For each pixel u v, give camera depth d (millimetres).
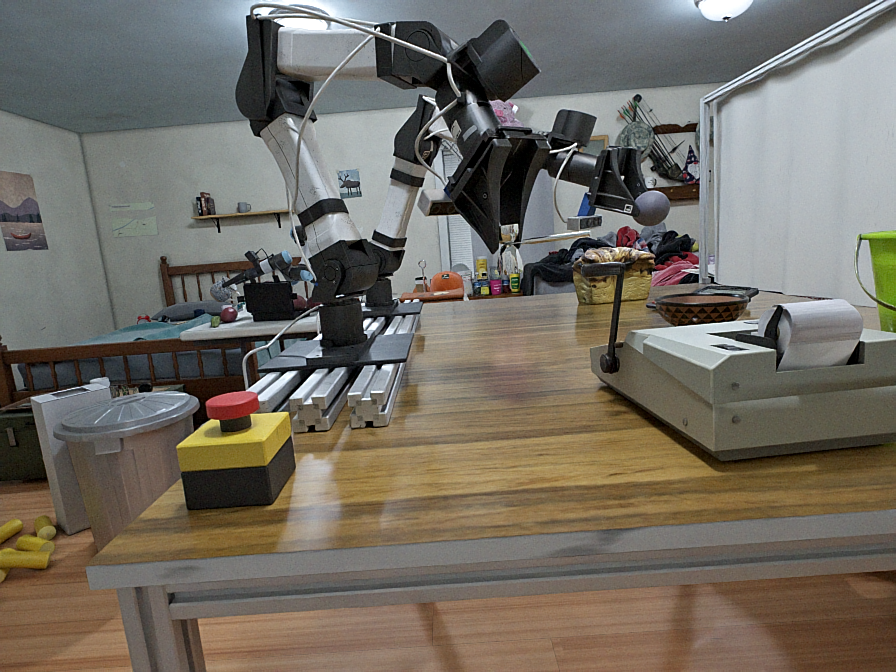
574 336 975
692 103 4742
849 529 339
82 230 4730
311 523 374
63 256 4469
